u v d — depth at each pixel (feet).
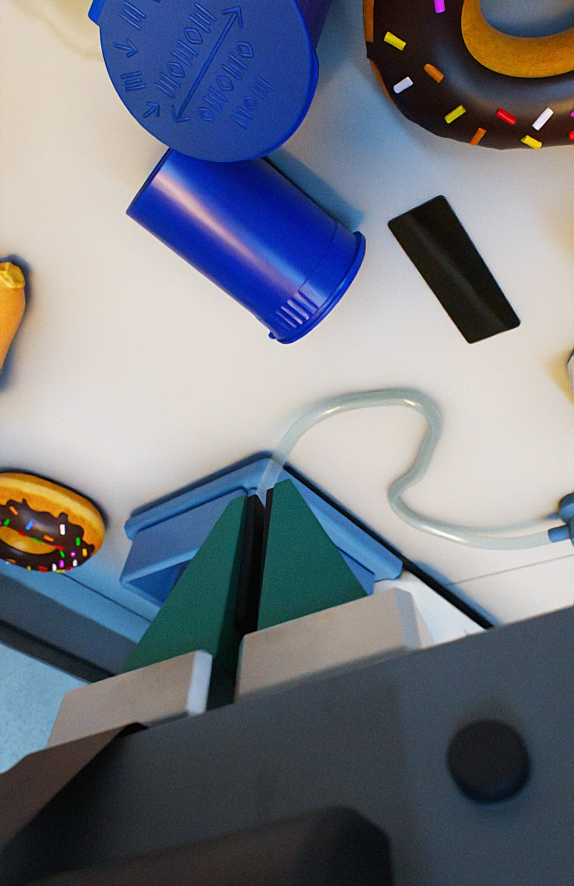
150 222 0.821
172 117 0.603
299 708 0.213
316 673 0.255
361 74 0.799
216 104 0.587
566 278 0.960
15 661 1.647
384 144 0.859
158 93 0.589
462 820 0.165
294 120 0.586
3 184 1.002
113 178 0.963
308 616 0.281
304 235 0.835
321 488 1.451
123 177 0.959
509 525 1.437
